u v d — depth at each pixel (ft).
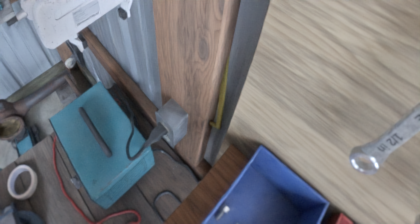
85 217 1.816
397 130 0.354
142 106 2.561
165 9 1.188
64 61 6.295
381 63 0.412
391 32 0.375
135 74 2.760
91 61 5.090
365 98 0.469
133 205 1.901
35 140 4.930
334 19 0.474
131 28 2.061
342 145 0.573
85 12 1.103
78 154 1.792
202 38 1.039
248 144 1.007
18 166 2.171
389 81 0.407
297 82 0.635
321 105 0.591
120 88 2.843
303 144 0.711
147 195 1.959
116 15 2.219
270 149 0.882
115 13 2.228
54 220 1.806
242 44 1.028
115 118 2.016
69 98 5.073
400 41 0.365
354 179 0.572
